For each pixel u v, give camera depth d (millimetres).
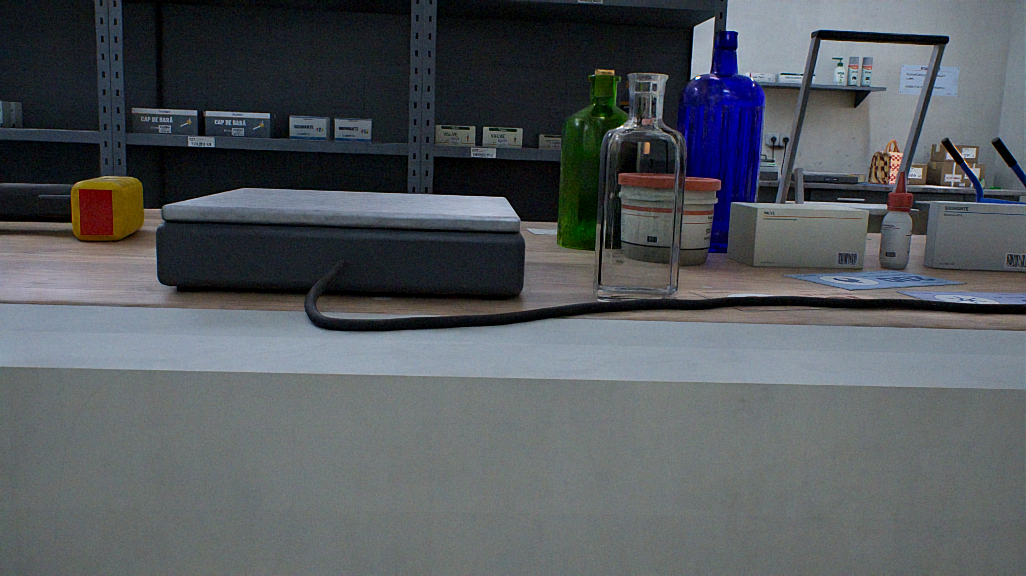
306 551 438
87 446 423
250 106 2965
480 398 431
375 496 435
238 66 2943
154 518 430
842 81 5891
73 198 856
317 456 430
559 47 2995
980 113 6162
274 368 430
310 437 429
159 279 613
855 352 515
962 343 552
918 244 1170
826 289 743
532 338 518
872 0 5995
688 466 443
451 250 619
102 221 862
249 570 437
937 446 449
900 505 453
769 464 445
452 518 439
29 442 421
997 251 917
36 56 2900
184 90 2944
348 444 430
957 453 450
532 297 655
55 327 498
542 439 436
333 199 719
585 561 447
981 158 6214
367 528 438
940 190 5503
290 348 471
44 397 418
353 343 488
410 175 2626
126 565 433
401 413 429
